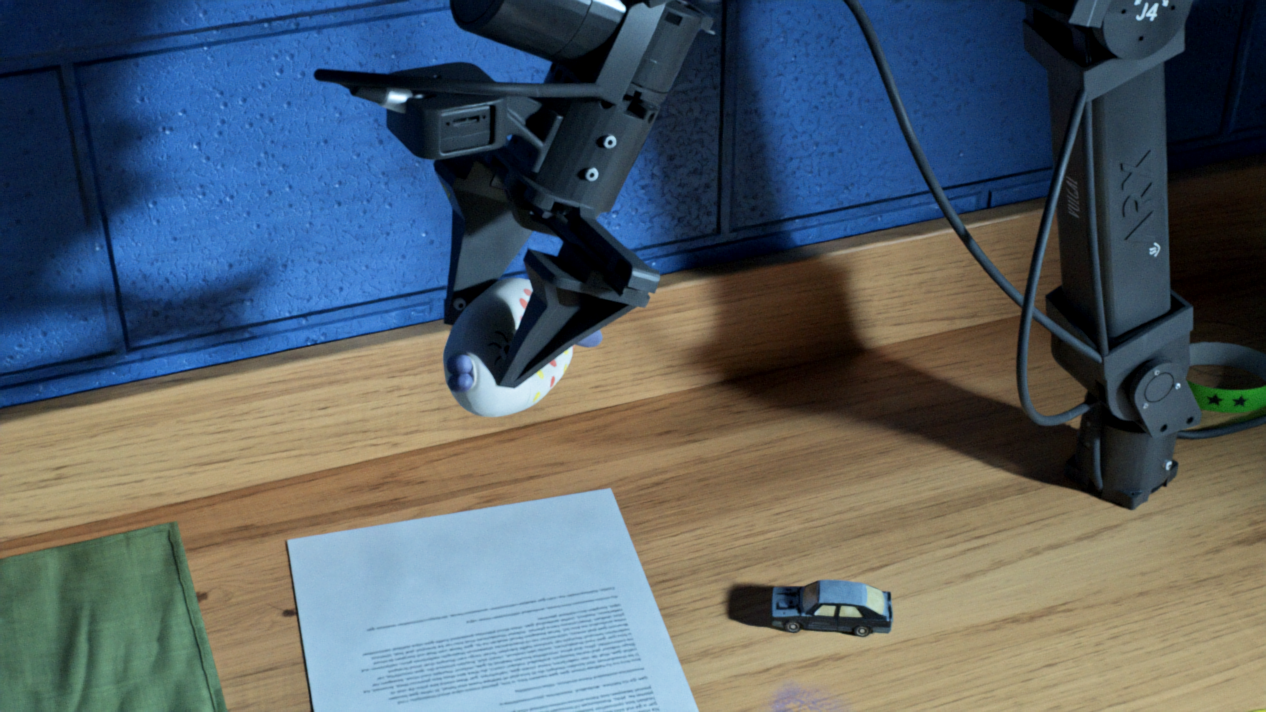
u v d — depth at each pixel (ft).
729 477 4.014
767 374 4.335
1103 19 3.128
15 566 3.770
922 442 4.116
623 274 2.838
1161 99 3.356
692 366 4.246
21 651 3.565
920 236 4.286
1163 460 3.893
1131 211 3.475
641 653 3.559
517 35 2.755
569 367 4.120
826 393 4.271
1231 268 4.719
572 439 4.128
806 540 3.839
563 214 3.001
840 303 4.305
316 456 4.003
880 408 4.222
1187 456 4.072
